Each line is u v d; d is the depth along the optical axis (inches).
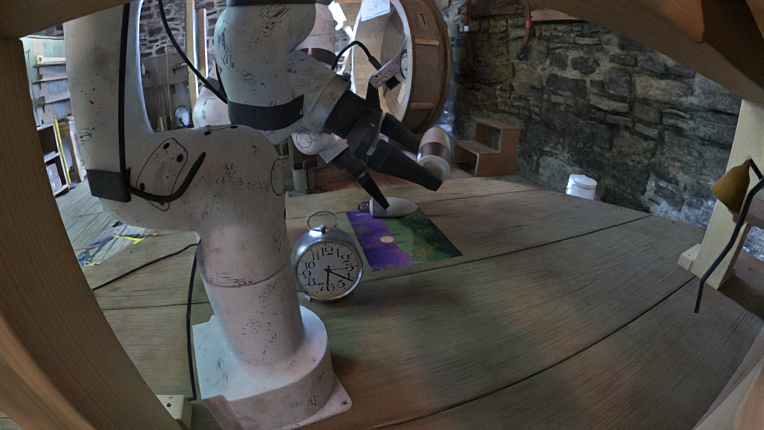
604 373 12.42
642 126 63.27
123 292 17.50
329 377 12.13
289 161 92.66
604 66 70.63
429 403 12.29
